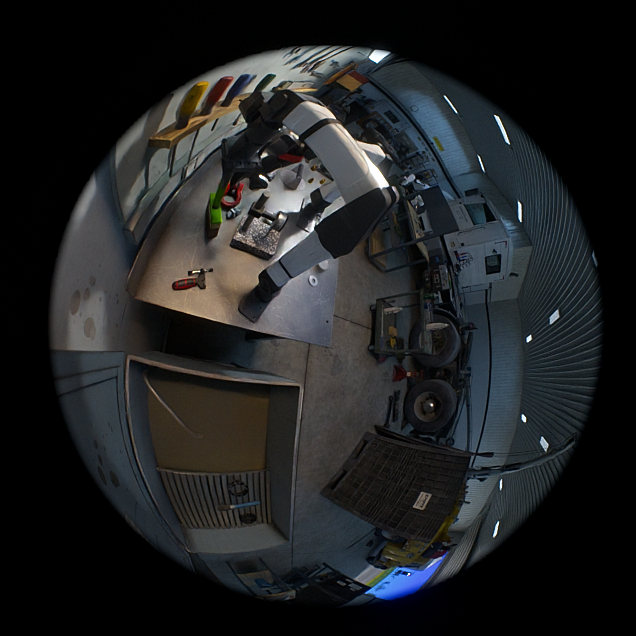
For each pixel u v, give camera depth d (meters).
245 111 0.106
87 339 0.086
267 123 0.136
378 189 0.154
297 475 1.444
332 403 1.879
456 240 2.980
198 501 0.322
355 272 2.380
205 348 1.102
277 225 0.426
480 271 3.369
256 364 1.369
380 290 2.795
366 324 2.427
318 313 0.691
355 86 0.495
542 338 3.559
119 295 0.212
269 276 0.405
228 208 0.457
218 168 0.407
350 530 1.854
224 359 1.194
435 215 1.735
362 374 2.276
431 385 2.809
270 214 0.413
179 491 0.286
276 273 0.390
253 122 0.130
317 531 1.406
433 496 0.969
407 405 3.062
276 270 0.384
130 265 0.233
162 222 0.276
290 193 0.641
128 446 0.139
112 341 0.200
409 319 3.551
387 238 3.321
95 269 0.086
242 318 0.491
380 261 2.676
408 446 1.710
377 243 2.703
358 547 1.974
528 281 4.711
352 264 2.356
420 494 1.057
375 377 2.480
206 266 0.419
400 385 3.046
